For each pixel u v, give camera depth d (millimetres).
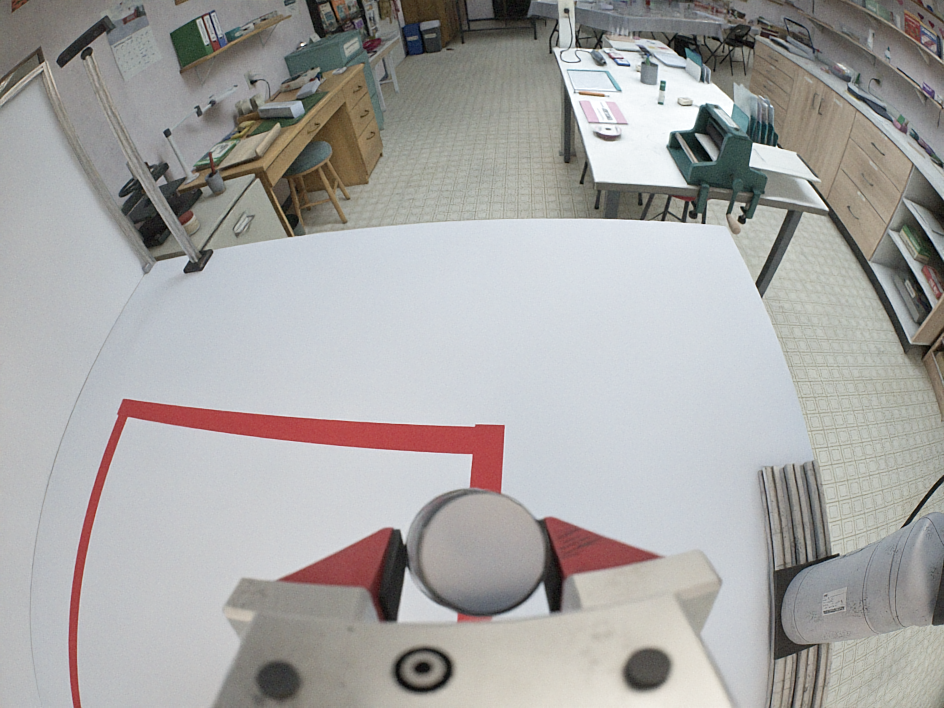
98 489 473
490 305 586
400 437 484
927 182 967
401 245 690
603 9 2961
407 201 2353
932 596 85
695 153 1037
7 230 369
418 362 544
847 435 1186
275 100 2007
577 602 61
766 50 2061
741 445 417
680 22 2932
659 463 424
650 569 65
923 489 914
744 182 908
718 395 459
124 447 517
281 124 1661
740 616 306
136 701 268
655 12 3081
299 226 1937
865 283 1609
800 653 244
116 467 495
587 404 479
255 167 1400
